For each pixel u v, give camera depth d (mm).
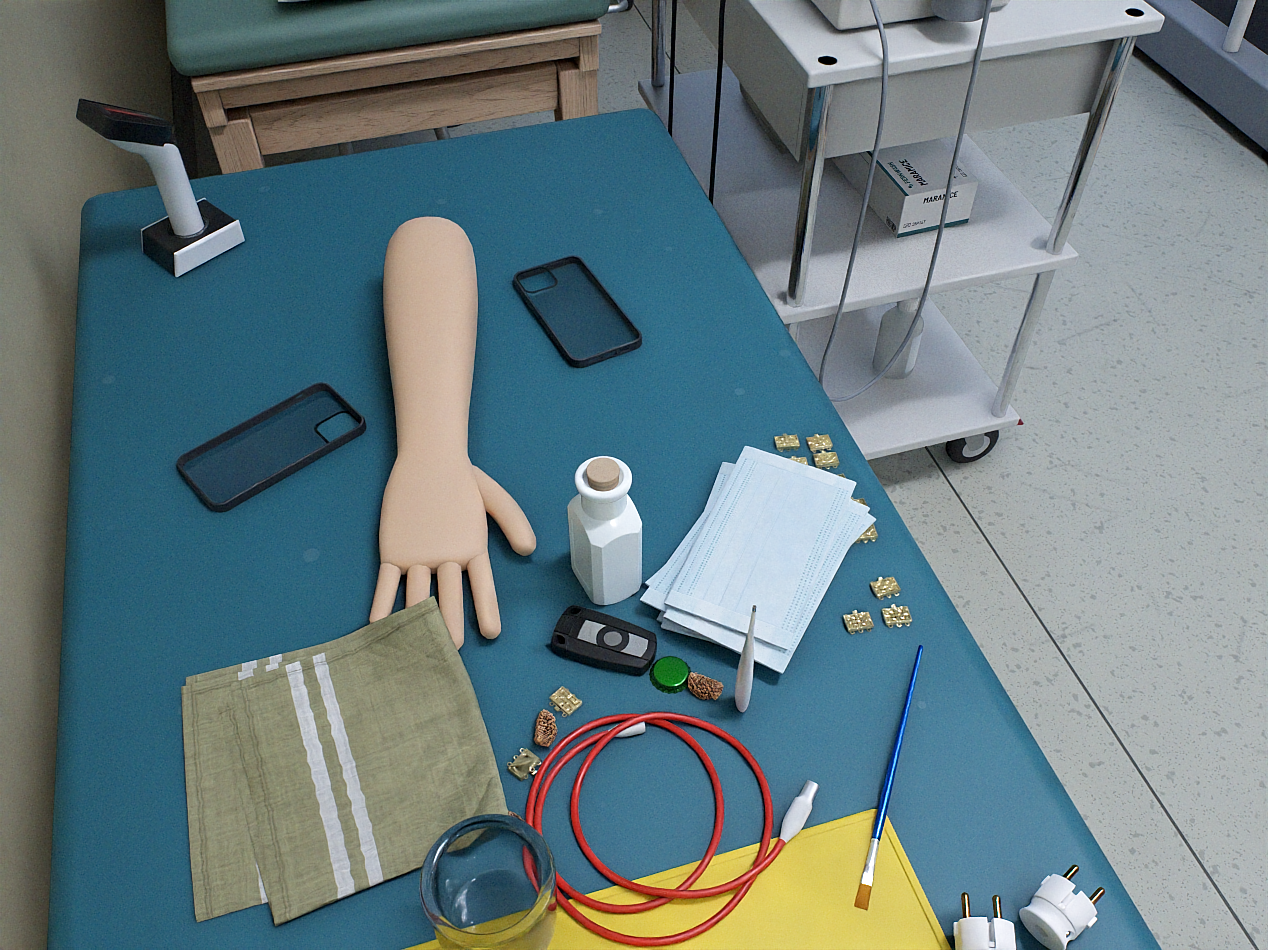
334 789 758
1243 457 1925
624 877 722
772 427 994
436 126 1716
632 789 763
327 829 739
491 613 839
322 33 1522
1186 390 2036
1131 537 1807
